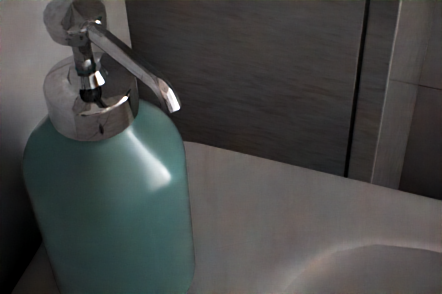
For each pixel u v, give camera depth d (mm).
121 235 366
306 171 490
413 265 466
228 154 501
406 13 539
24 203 453
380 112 554
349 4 497
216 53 561
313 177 487
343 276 471
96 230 362
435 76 1002
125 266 384
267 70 557
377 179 658
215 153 501
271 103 579
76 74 337
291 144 603
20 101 423
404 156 1080
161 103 297
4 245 443
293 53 539
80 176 352
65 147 353
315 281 463
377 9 495
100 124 339
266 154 620
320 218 468
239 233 463
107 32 311
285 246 456
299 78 553
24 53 416
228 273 446
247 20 532
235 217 470
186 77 588
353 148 587
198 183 487
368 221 466
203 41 557
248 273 446
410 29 612
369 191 480
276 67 553
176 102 298
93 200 353
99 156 350
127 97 340
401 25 524
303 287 458
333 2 500
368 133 571
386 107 569
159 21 557
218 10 533
